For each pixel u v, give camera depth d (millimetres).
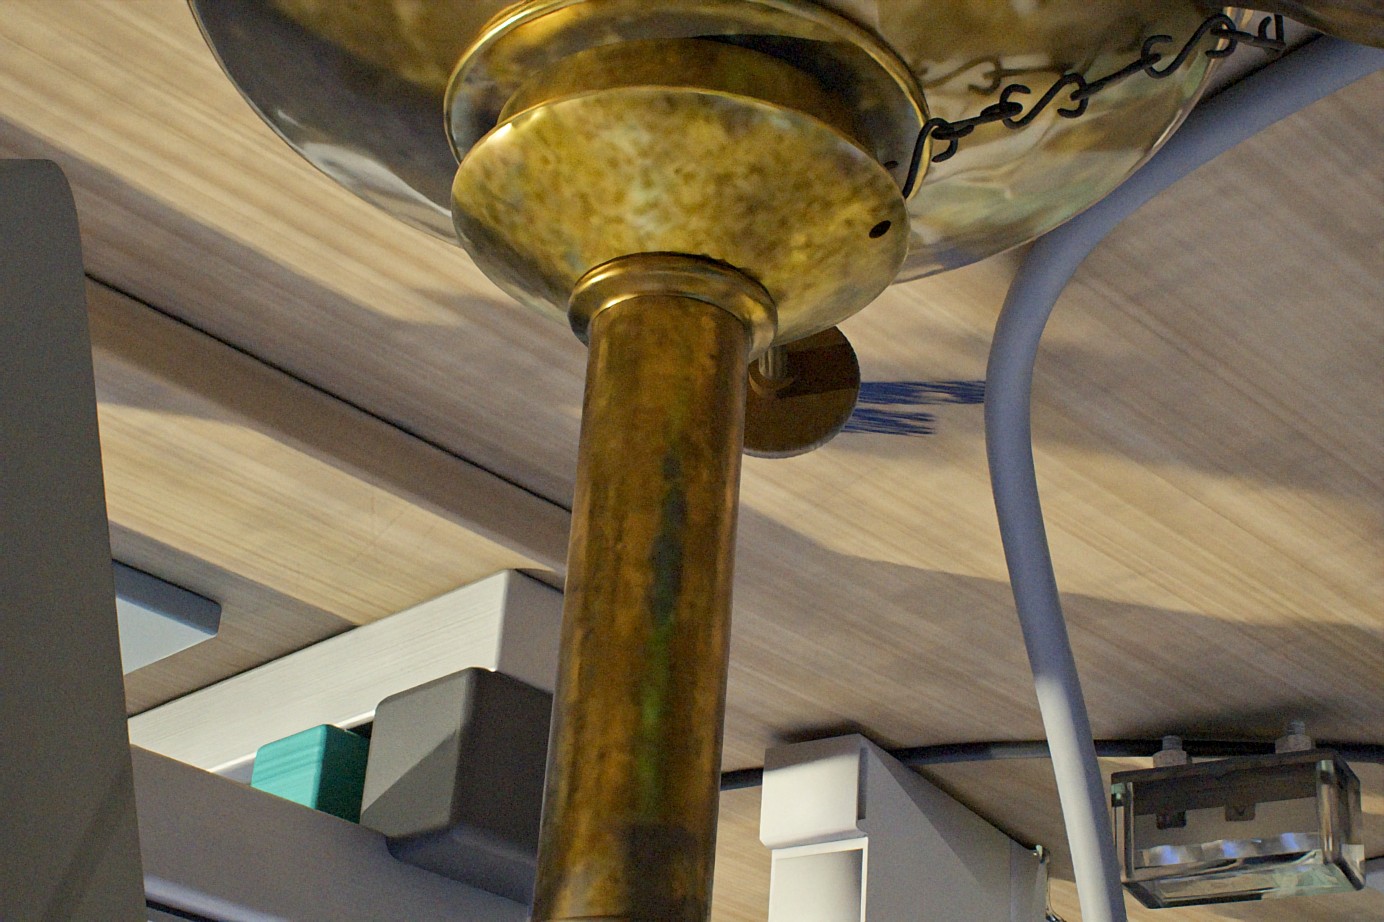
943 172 216
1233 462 370
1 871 94
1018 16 200
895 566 412
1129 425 362
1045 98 207
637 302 196
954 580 415
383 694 406
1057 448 370
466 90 206
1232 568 403
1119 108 216
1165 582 410
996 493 340
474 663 390
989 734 479
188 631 414
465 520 383
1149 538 395
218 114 306
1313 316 330
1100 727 471
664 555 185
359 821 403
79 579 104
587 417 195
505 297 342
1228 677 445
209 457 368
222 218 329
